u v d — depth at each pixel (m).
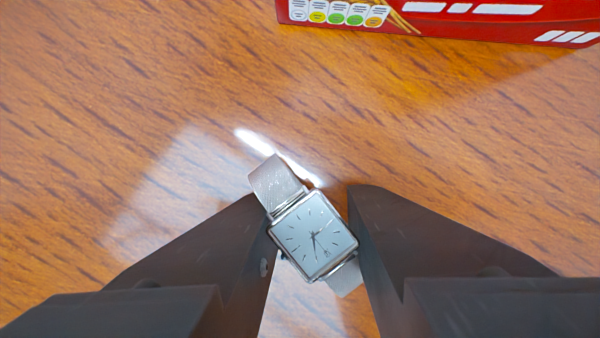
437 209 0.126
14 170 0.121
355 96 0.122
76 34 0.118
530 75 0.123
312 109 0.122
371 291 0.070
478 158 0.125
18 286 0.125
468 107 0.123
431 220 0.072
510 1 0.092
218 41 0.120
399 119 0.123
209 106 0.121
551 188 0.126
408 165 0.125
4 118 0.120
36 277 0.125
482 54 0.122
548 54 0.123
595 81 0.124
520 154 0.125
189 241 0.073
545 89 0.124
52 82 0.119
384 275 0.054
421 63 0.122
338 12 0.106
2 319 0.125
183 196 0.124
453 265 0.052
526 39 0.116
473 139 0.124
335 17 0.110
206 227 0.081
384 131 0.123
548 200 0.127
